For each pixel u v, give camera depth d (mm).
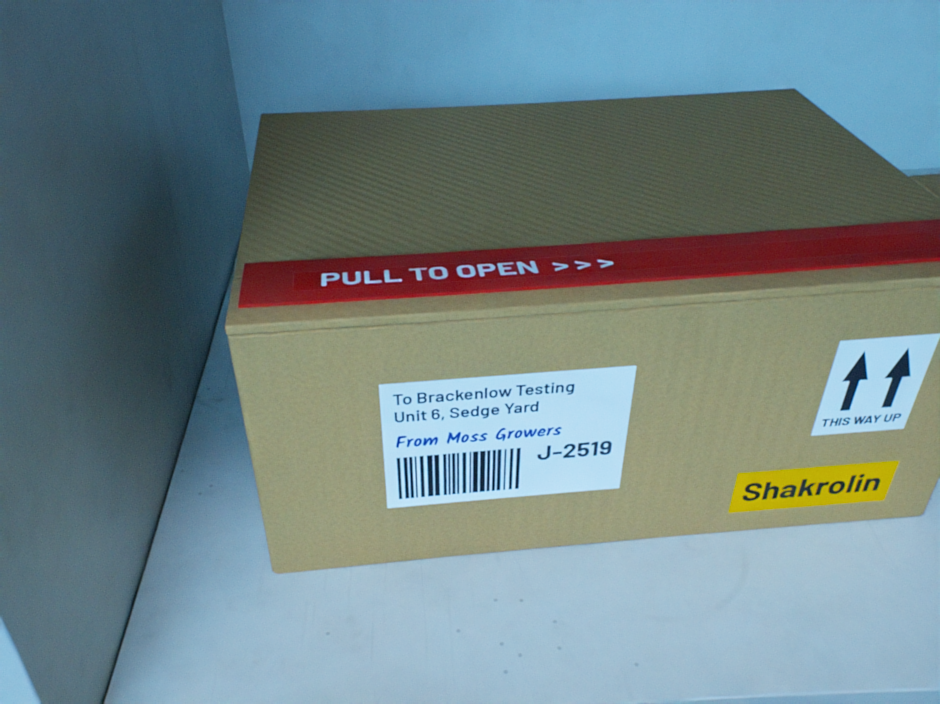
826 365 351
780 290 327
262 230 365
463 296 323
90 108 350
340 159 425
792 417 365
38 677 284
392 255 344
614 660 349
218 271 562
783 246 349
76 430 320
